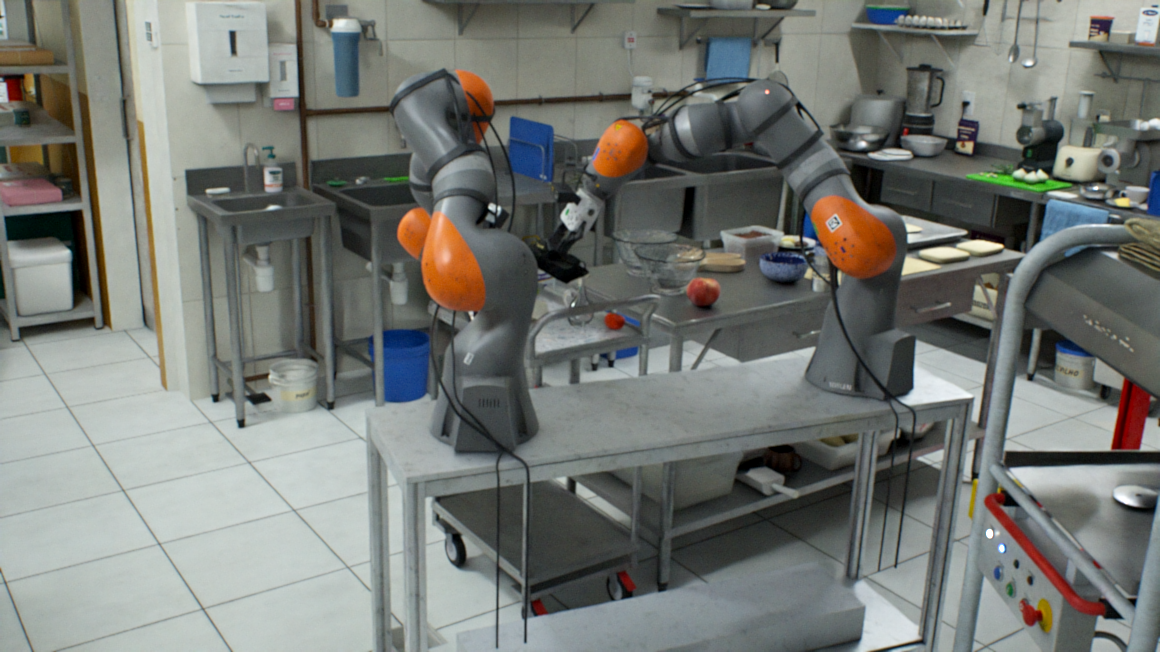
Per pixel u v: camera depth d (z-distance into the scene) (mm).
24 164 5984
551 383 5133
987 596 3503
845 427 2664
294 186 4791
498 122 5291
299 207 4396
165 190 4614
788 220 6559
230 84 4490
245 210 4589
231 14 4349
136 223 5566
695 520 3449
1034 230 5204
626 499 3569
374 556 2678
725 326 3243
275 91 4547
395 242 4563
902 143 6047
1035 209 5175
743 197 5550
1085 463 2271
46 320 5506
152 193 4635
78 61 5333
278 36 4601
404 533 2331
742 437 2558
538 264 3084
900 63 6482
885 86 6599
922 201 5661
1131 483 2186
